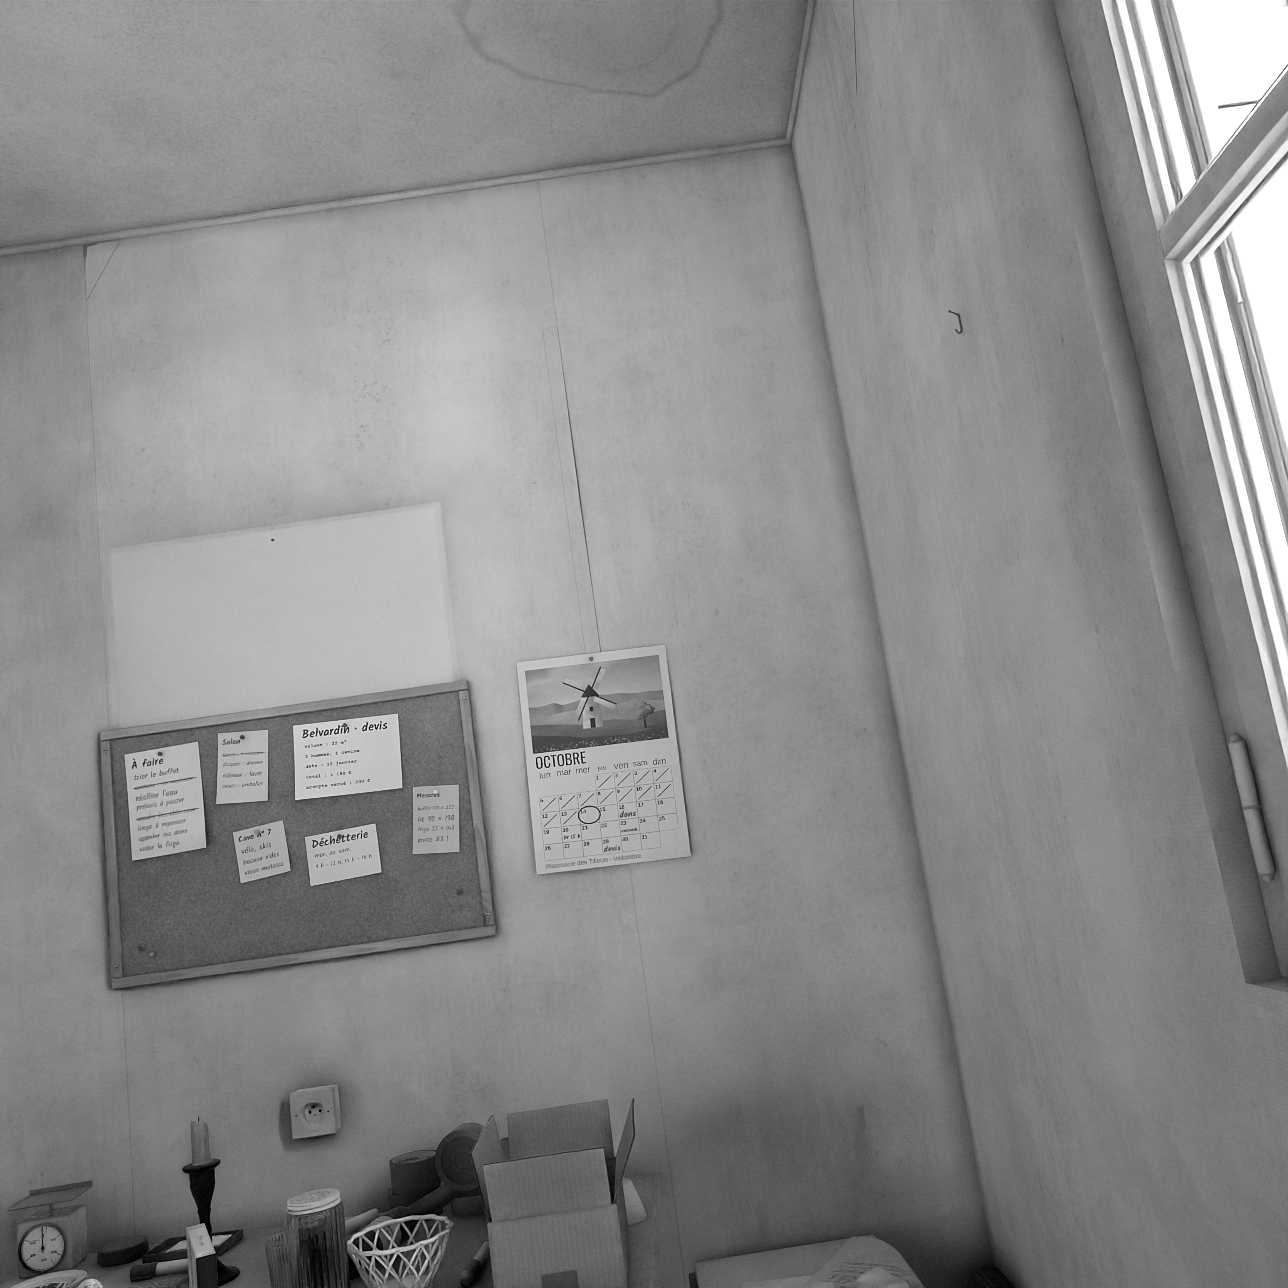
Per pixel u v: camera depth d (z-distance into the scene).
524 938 2.160
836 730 2.216
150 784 2.215
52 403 2.382
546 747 2.218
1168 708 1.041
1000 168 1.266
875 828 2.180
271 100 2.110
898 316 1.779
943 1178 2.064
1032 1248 1.765
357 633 2.276
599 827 2.187
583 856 2.176
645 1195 1.930
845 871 2.167
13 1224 2.091
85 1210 2.033
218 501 2.334
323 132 2.218
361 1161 2.095
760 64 2.199
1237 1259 1.059
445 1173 1.890
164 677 2.270
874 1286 1.726
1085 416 1.133
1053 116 1.121
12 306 2.425
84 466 2.355
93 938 2.181
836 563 2.276
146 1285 1.777
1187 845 1.042
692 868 2.176
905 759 2.178
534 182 2.446
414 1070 2.122
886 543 2.082
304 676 2.263
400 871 2.174
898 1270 1.822
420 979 2.152
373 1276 1.714
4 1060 2.145
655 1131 2.092
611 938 2.156
